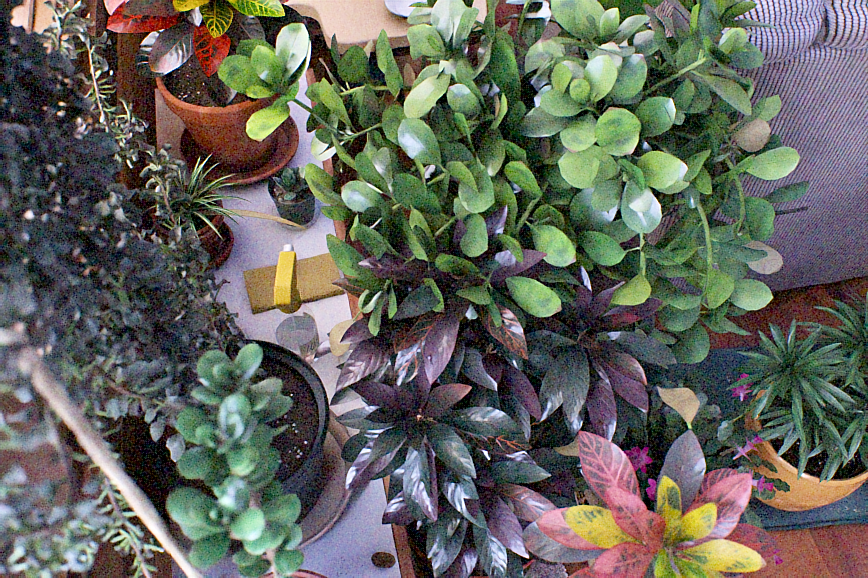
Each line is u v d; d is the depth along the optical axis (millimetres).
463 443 1005
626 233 1092
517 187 1079
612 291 1072
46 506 803
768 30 1214
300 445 1049
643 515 833
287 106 1022
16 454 752
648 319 1176
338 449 1242
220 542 648
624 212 1039
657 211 1030
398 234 1084
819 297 2022
